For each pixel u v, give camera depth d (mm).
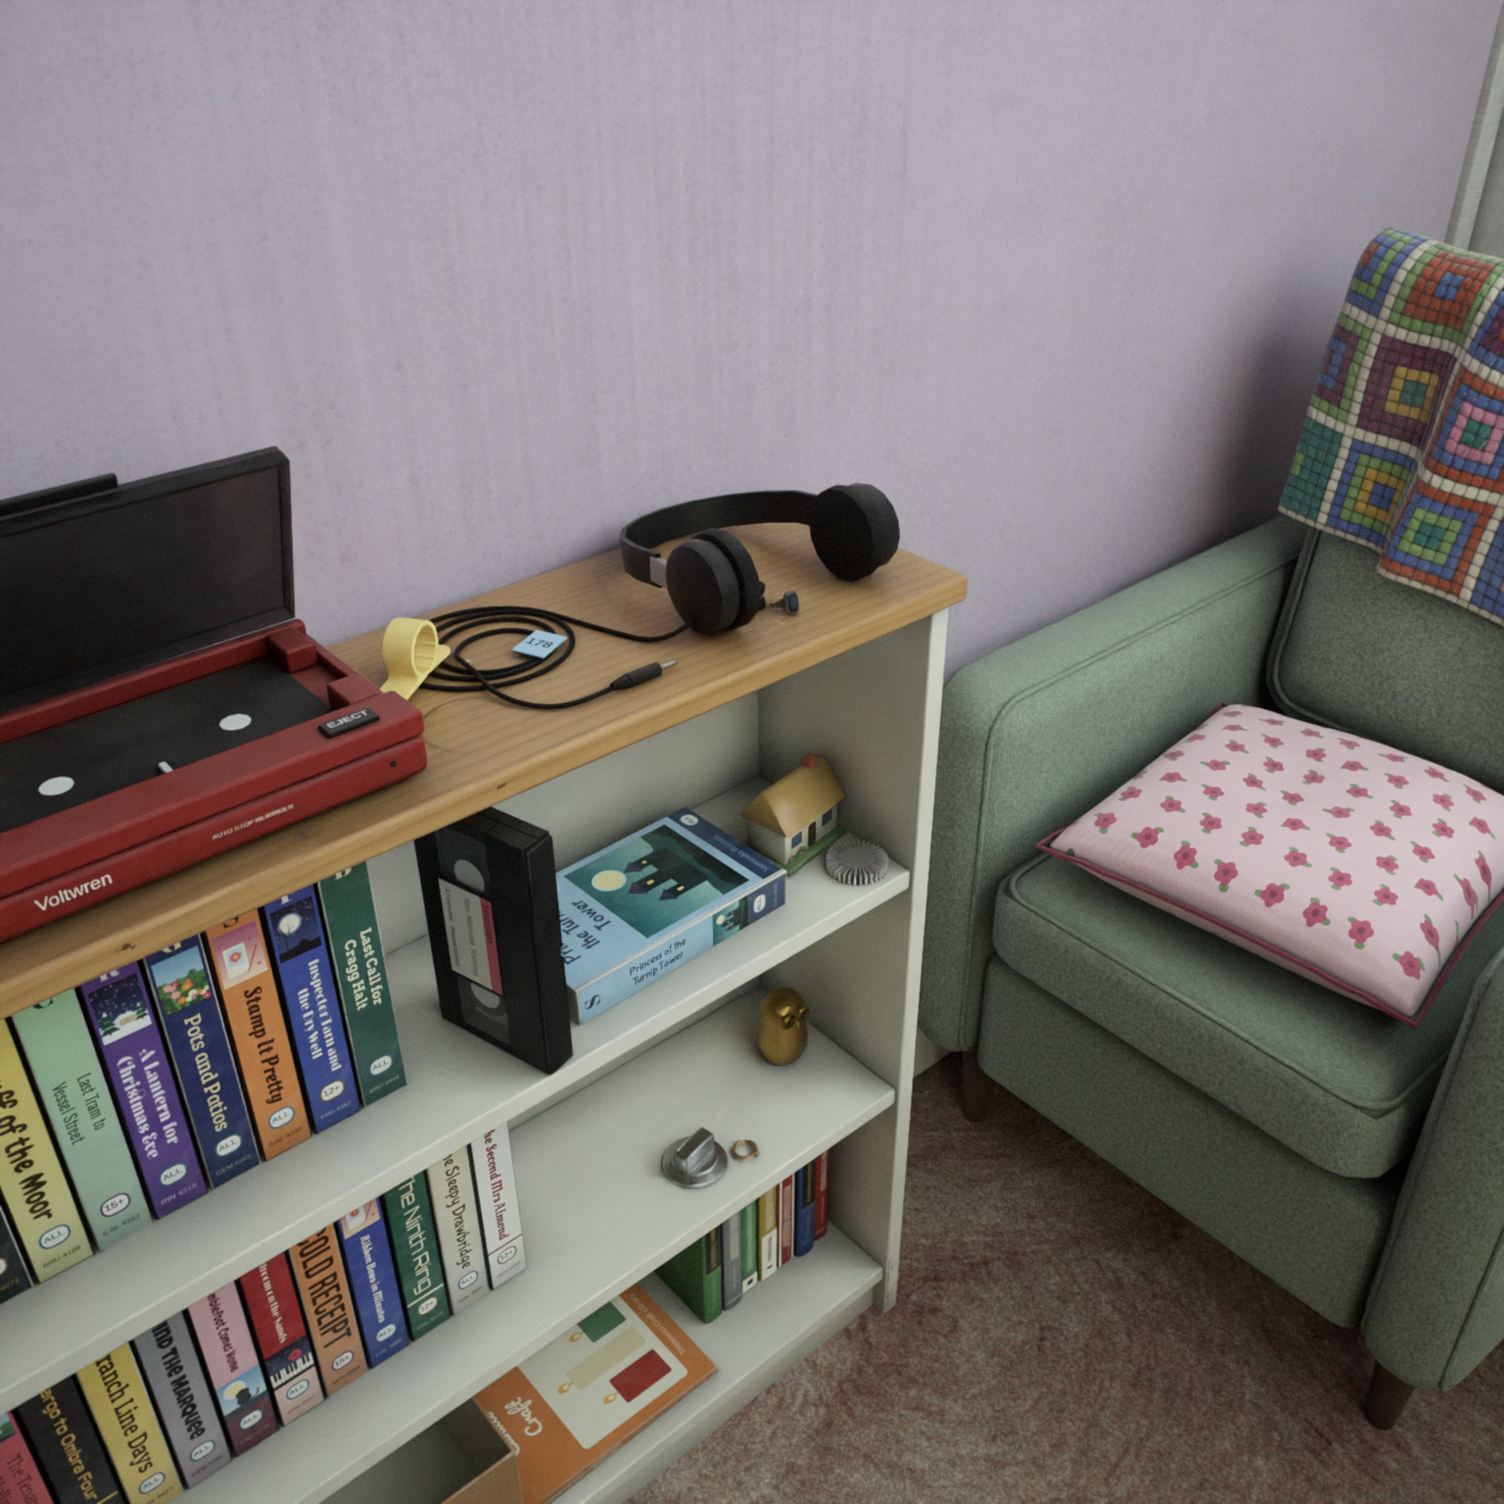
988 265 1251
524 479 1019
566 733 847
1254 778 1341
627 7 924
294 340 867
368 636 951
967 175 1189
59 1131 797
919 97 1120
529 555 1049
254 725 797
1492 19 1651
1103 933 1323
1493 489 1354
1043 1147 1647
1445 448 1353
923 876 1173
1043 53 1191
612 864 1118
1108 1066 1391
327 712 809
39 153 738
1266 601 1578
